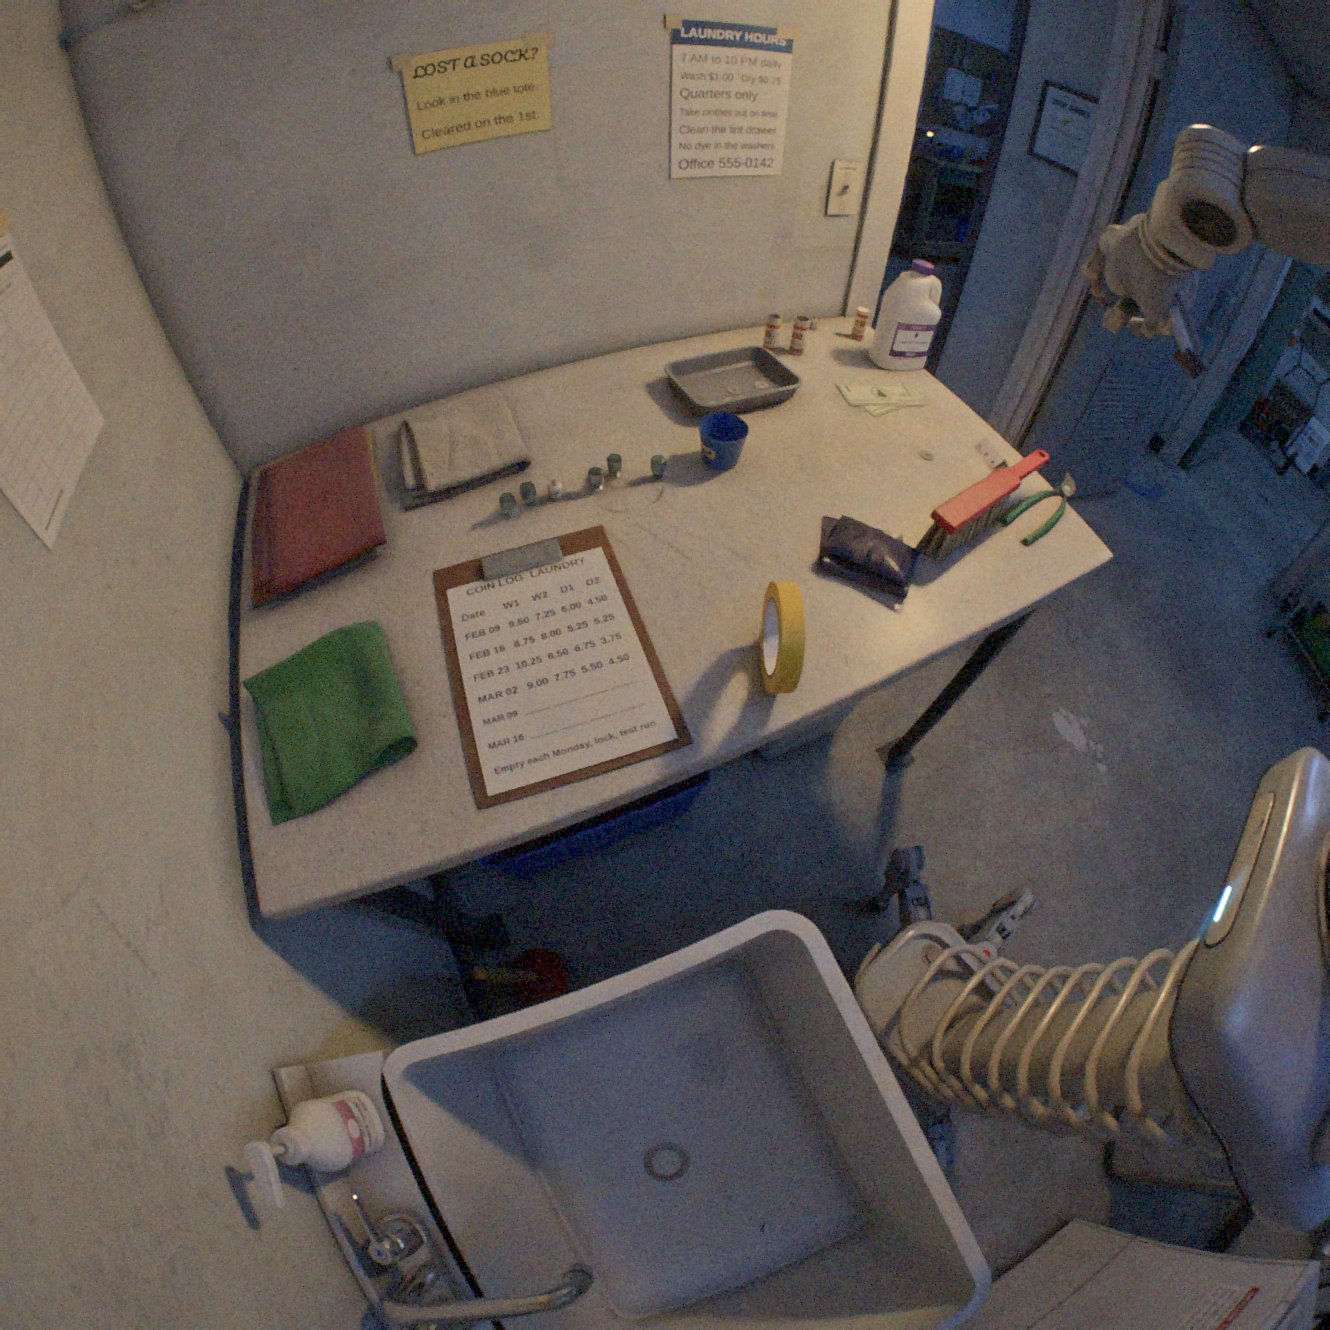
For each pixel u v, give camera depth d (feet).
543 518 2.517
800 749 5.027
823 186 2.787
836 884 4.349
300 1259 0.756
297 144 1.664
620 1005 2.418
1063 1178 2.566
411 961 2.946
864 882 4.344
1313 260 0.420
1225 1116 0.483
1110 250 1.021
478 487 2.641
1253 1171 0.345
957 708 5.201
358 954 2.330
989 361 6.475
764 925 1.715
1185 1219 1.729
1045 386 5.252
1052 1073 1.543
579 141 2.194
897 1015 2.987
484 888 4.369
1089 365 4.761
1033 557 2.404
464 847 1.738
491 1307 0.739
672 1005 2.423
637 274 2.945
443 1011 3.022
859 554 2.271
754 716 1.989
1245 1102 0.440
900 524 2.500
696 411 2.895
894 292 2.875
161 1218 0.490
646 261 2.894
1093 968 2.009
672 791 4.825
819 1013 1.718
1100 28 2.310
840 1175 1.874
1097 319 4.225
